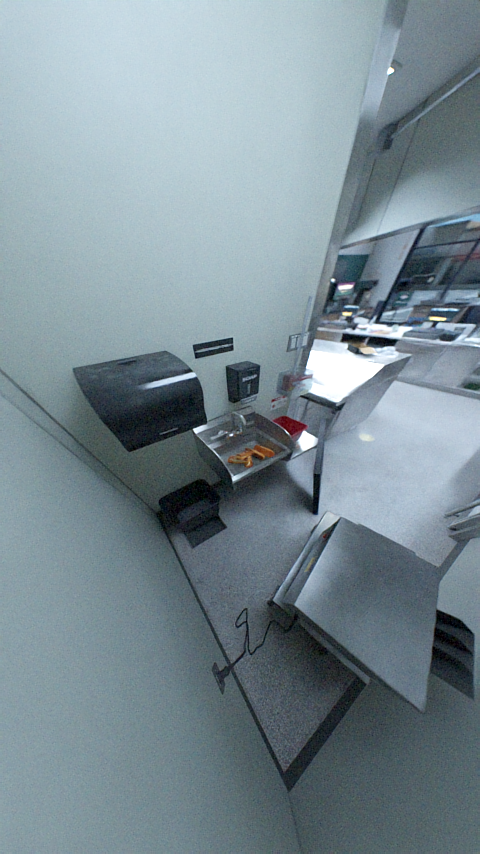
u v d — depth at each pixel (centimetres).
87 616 33.3
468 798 41.8
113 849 19.3
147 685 36.6
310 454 212.8
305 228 74.4
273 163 57.9
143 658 40.1
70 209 45.2
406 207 124.0
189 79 42.3
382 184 136.8
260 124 51.6
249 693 90.8
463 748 48.7
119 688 30.7
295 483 183.4
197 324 77.1
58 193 43.1
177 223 55.7
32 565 29.5
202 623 94.0
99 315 60.1
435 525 146.0
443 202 105.9
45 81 35.2
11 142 37.1
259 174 57.9
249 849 35.8
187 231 57.9
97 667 29.4
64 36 33.7
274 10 42.1
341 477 185.9
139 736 29.0
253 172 56.9
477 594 86.2
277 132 54.2
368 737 65.9
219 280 70.9
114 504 79.4
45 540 34.8
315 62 49.6
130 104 40.7
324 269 90.1
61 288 52.5
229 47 42.2
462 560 114.5
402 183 124.3
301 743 80.3
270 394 132.3
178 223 55.8
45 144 38.9
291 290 88.7
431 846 39.8
